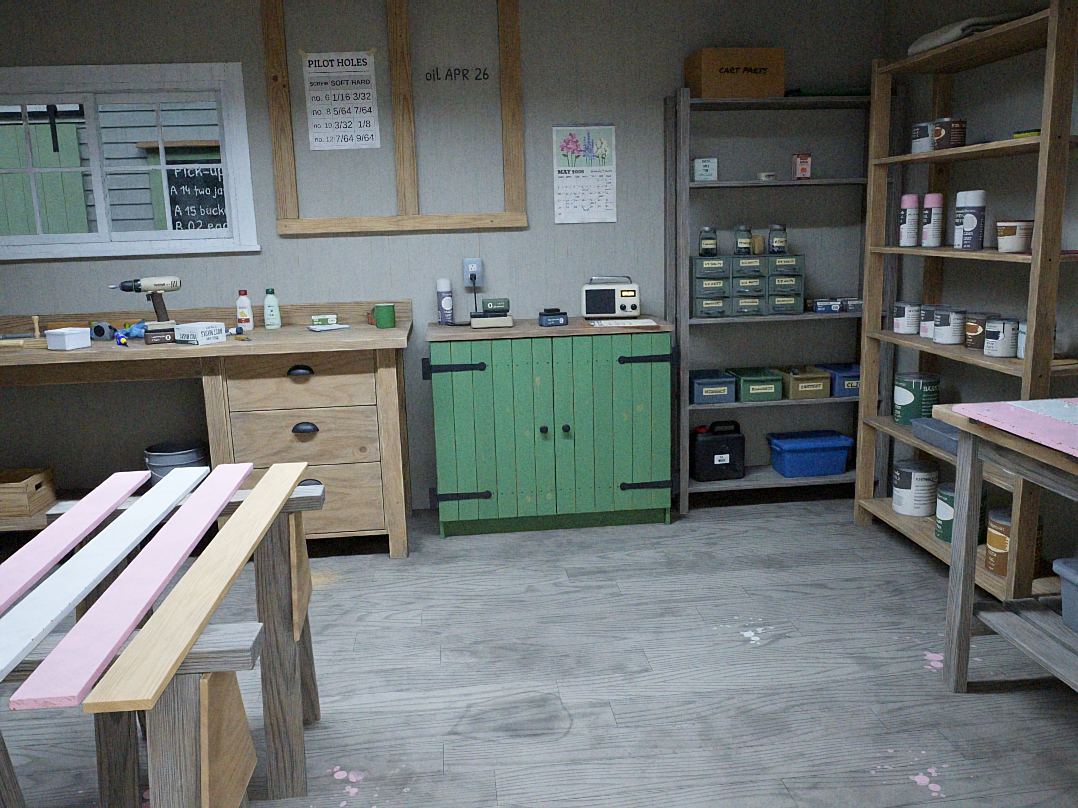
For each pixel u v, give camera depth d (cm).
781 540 368.6
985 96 329.8
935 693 248.1
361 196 392.7
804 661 268.4
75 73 369.7
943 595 311.1
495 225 397.6
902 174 393.0
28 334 376.7
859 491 379.3
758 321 422.9
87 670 126.1
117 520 191.9
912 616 295.8
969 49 295.9
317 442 350.5
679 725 236.7
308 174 388.6
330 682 264.4
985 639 278.2
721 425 412.4
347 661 276.9
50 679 123.7
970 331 308.7
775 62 373.5
